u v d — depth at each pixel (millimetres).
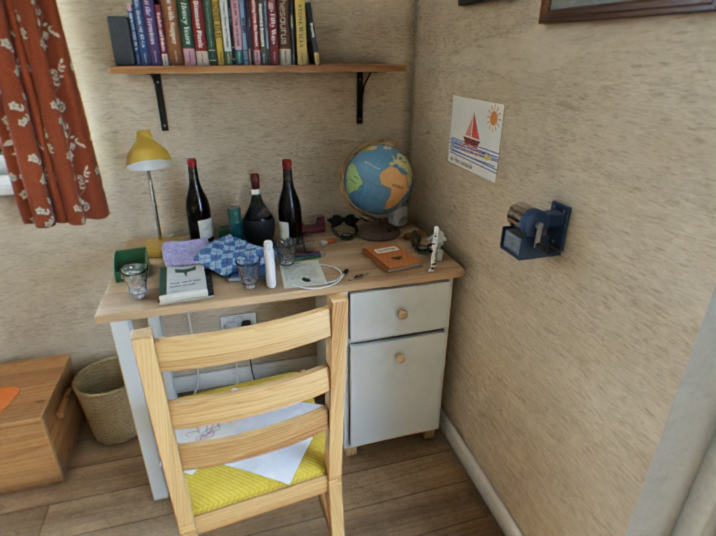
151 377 788
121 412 1701
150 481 1499
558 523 1187
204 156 1680
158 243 1592
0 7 1246
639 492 920
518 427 1322
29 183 1428
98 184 1541
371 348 1508
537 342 1193
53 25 1316
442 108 1563
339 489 1135
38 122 1396
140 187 1661
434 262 1473
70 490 1567
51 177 1465
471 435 1616
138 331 762
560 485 1163
